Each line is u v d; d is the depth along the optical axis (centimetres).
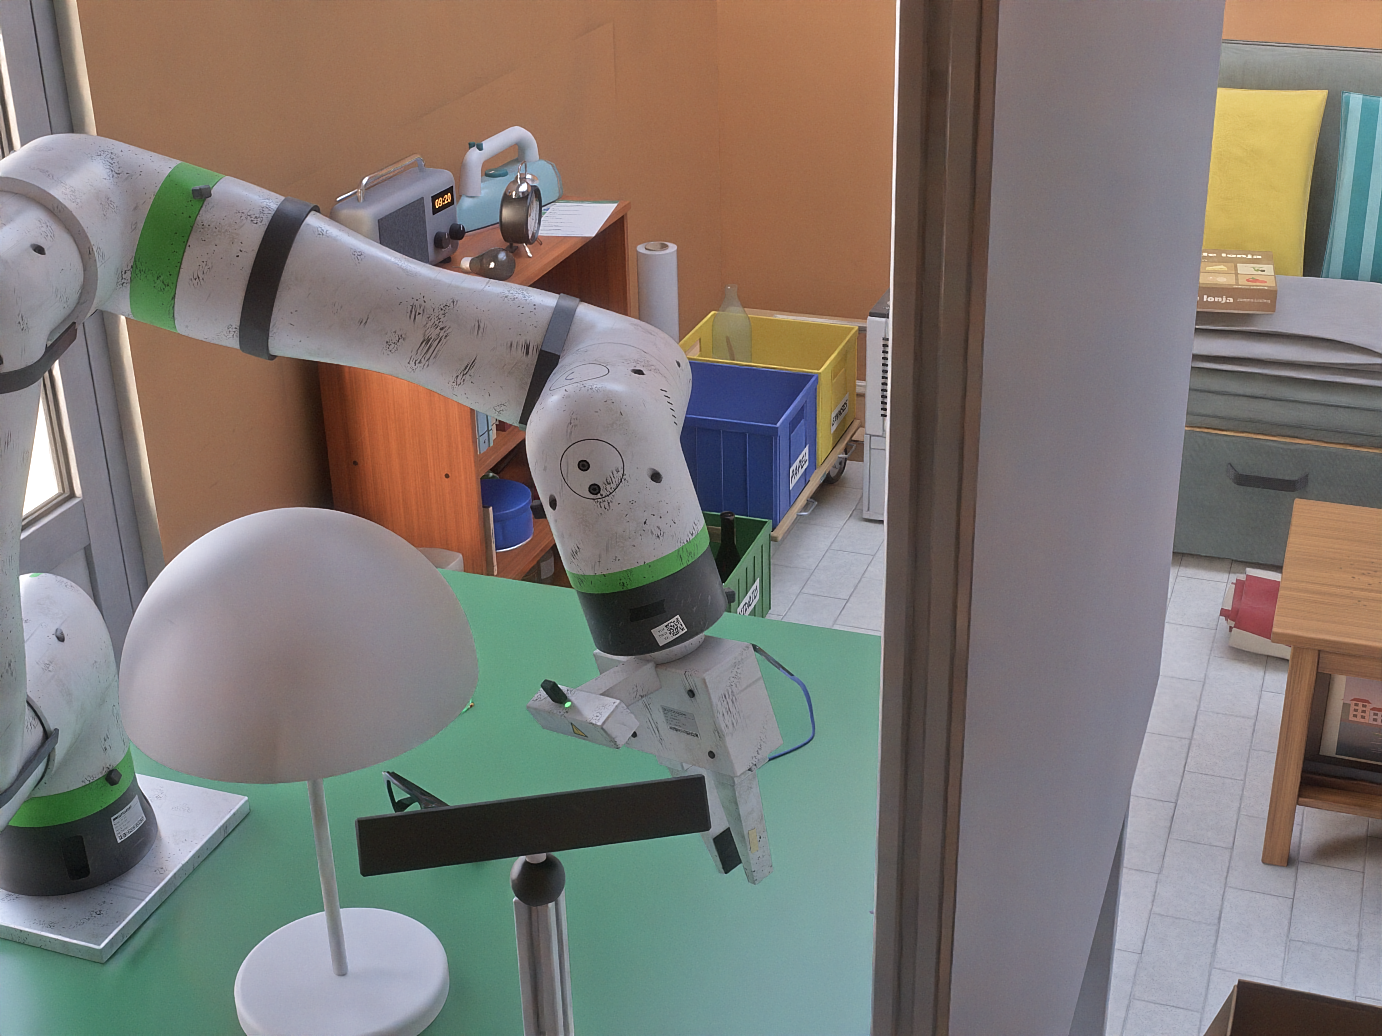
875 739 181.5
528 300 137.2
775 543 389.3
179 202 133.9
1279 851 284.7
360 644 126.1
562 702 129.4
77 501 252.6
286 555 128.1
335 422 297.5
